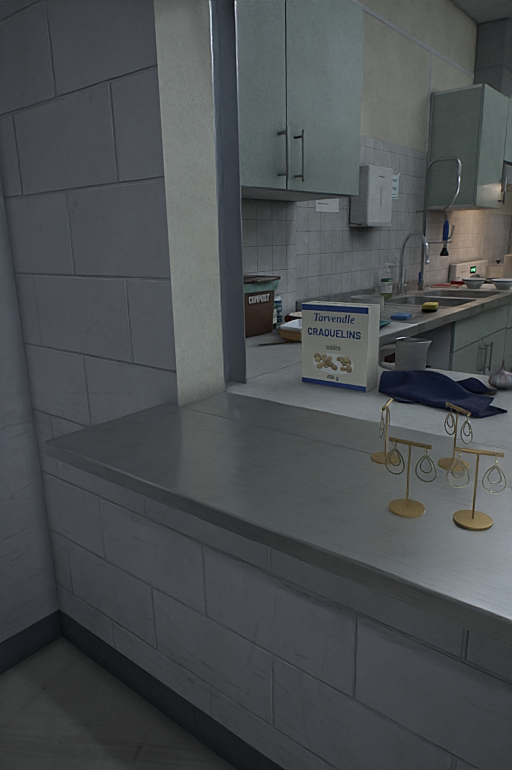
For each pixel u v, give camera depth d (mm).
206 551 1265
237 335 1369
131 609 1533
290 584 1115
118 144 1155
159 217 1124
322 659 1104
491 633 532
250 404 1215
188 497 786
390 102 3053
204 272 1216
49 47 1229
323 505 750
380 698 1030
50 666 1713
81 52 1165
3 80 1370
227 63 1213
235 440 1000
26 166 1388
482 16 3710
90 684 1640
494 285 3831
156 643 1489
